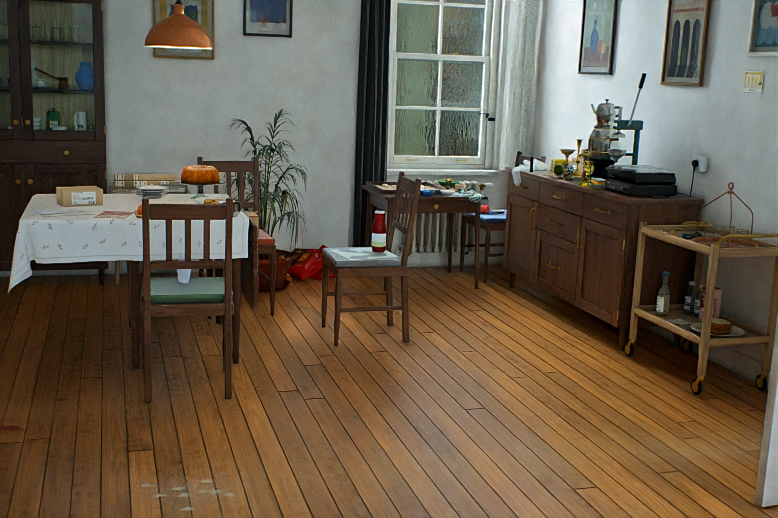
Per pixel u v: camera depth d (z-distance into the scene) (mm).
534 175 6117
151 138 6558
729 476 3632
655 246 5160
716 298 4853
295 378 4581
